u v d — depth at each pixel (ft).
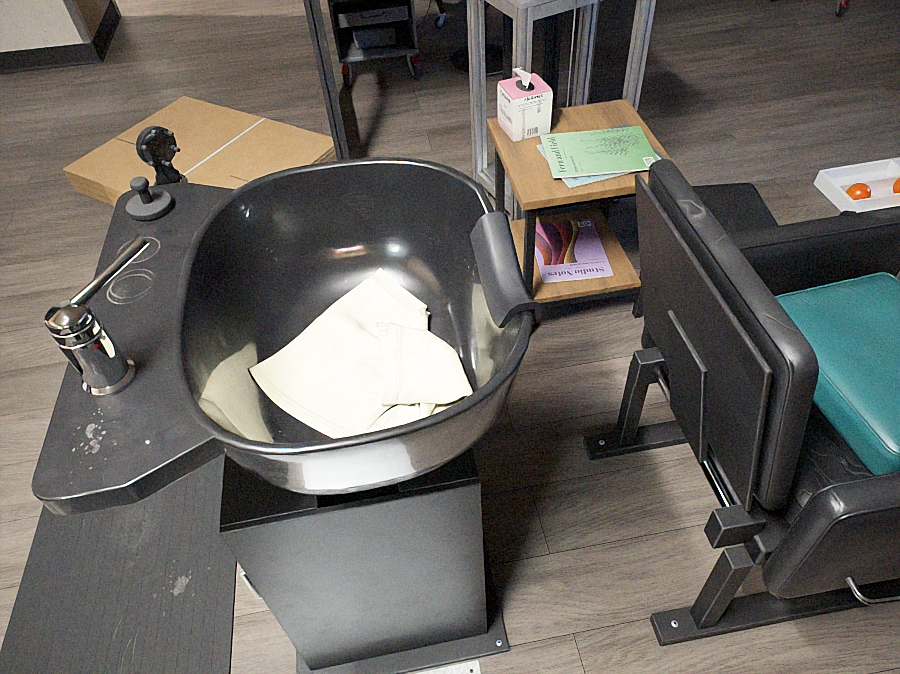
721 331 2.974
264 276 3.447
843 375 3.856
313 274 3.601
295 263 3.554
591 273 6.426
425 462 2.481
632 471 5.511
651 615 4.634
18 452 5.997
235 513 3.131
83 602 4.999
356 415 3.090
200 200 3.207
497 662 4.561
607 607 4.771
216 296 3.057
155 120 9.375
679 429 5.653
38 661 4.732
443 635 4.522
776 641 4.564
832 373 3.887
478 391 2.311
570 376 6.238
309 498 3.163
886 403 3.691
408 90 10.311
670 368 4.046
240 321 3.228
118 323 2.649
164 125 9.264
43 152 9.584
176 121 9.325
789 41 10.674
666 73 10.205
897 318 4.133
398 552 3.521
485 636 4.643
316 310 3.553
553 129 6.051
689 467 5.509
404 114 9.808
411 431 2.220
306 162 8.417
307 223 3.505
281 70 11.019
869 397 3.733
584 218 7.050
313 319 3.520
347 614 3.984
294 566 3.425
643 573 4.925
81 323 2.188
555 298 6.284
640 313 6.654
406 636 4.414
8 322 7.176
